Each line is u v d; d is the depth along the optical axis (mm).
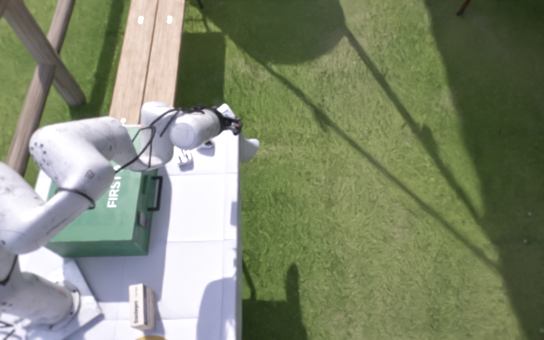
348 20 2615
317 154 2135
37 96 1897
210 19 2617
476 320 1753
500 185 2070
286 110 2285
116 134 752
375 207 2012
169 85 1798
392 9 2648
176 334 1050
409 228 1962
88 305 1067
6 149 2160
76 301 1062
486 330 1748
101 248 1074
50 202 615
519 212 2001
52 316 994
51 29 2086
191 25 2591
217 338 1046
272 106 2297
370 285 1836
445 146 2177
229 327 1059
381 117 2264
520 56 2475
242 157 1534
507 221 1979
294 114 2272
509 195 2044
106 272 1124
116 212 1052
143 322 960
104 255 1132
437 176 2093
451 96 2332
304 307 1791
